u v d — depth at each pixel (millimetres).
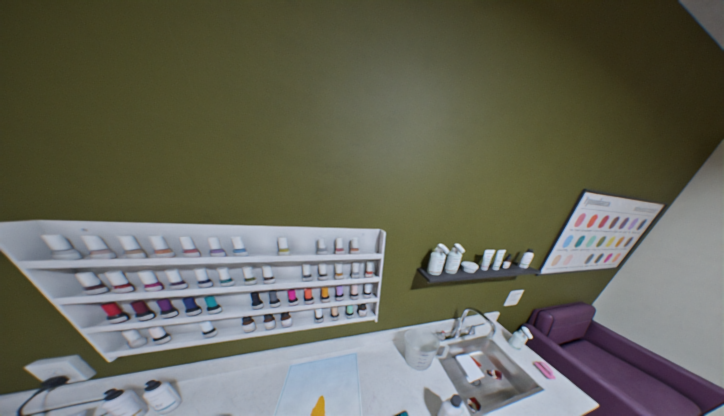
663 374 1018
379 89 436
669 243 1149
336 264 574
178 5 304
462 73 473
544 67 528
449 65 456
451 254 668
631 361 1132
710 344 1023
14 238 336
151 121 352
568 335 1226
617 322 1372
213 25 323
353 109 438
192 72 340
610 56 574
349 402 594
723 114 884
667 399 907
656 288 1199
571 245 996
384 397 618
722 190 987
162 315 477
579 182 794
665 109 751
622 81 629
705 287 1036
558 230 906
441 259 636
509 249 858
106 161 357
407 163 535
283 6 337
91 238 373
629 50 585
